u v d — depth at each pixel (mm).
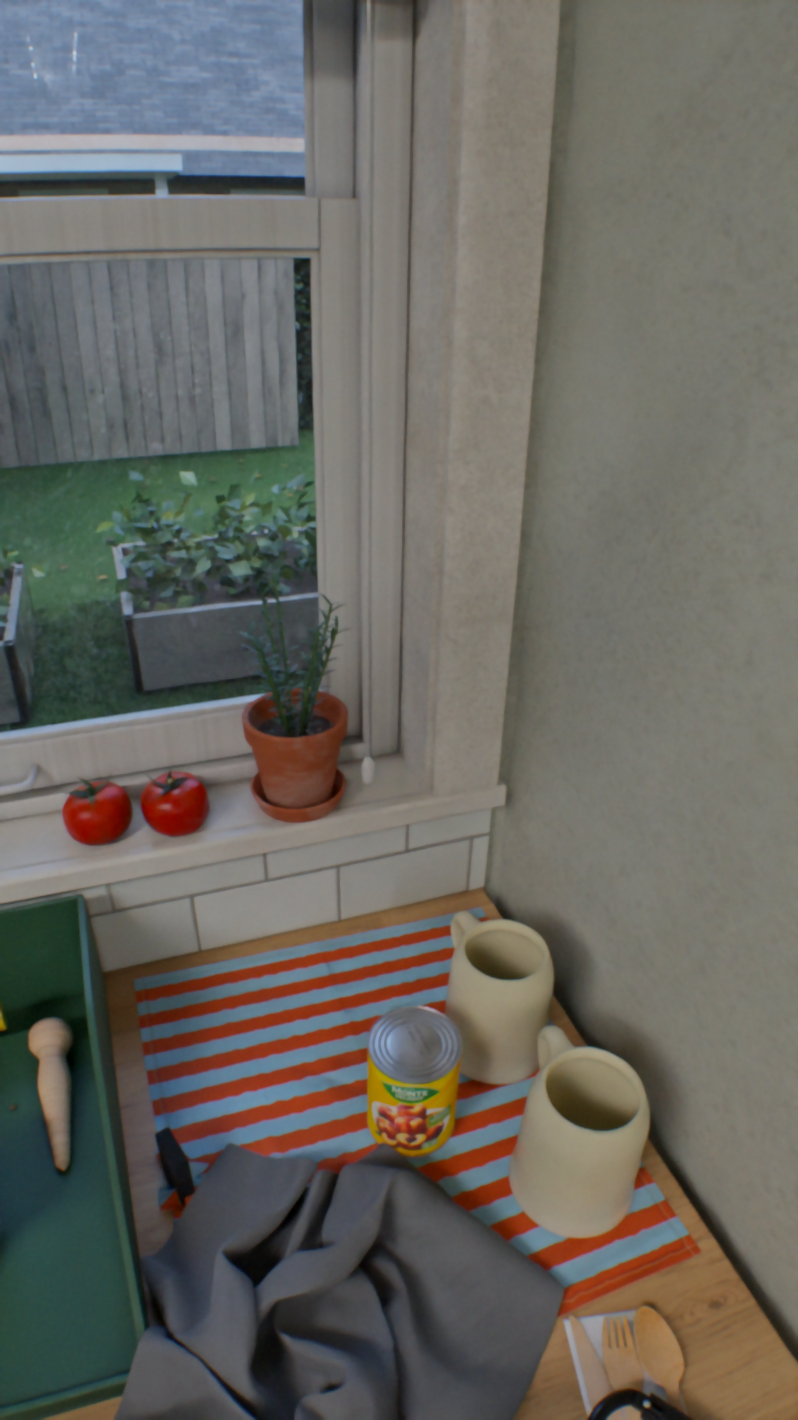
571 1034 789
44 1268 582
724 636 551
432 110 612
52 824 823
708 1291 577
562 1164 582
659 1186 652
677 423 560
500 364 674
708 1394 515
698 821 607
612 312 607
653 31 505
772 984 552
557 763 803
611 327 612
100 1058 627
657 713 637
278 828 824
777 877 534
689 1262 597
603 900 757
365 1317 544
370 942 893
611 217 587
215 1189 640
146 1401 504
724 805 576
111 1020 796
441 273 647
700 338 524
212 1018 801
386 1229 609
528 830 888
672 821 638
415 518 787
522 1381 524
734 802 566
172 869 801
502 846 960
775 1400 509
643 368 585
